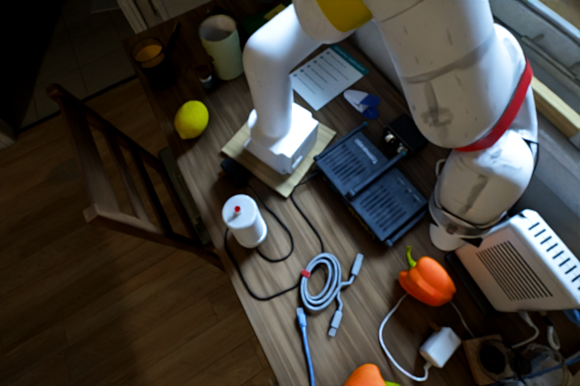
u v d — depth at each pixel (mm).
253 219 476
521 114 281
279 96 497
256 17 872
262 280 569
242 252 594
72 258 1385
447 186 301
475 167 268
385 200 586
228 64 744
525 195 572
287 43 438
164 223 791
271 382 592
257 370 1150
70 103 698
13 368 1201
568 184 472
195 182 667
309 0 262
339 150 640
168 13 1002
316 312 540
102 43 2008
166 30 890
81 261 1376
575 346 490
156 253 1371
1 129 1615
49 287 1334
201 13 914
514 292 446
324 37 287
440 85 226
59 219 1473
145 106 1747
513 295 451
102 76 1875
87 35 2054
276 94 489
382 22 227
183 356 1186
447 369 490
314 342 520
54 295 1317
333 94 745
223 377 1147
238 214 478
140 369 1176
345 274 565
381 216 573
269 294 558
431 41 210
